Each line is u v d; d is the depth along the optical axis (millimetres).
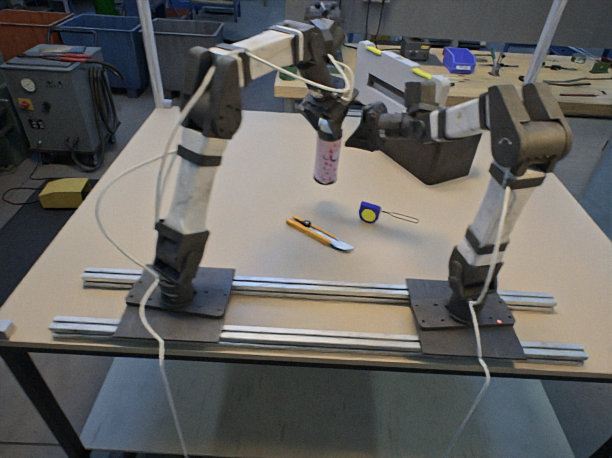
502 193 643
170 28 3645
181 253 746
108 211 1121
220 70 644
